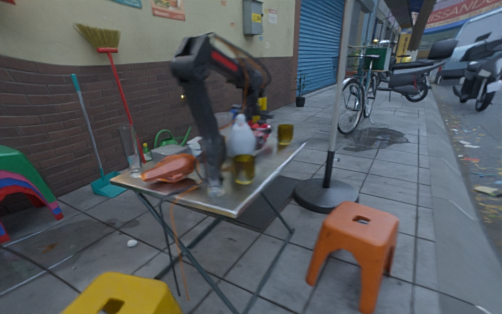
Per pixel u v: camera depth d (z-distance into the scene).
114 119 2.208
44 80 1.730
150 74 2.410
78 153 2.006
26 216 1.708
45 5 1.717
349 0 1.313
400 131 3.476
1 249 1.430
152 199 1.895
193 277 1.228
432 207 1.760
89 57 1.912
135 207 1.797
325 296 1.124
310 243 1.438
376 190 1.983
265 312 1.060
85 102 1.961
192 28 2.705
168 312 0.760
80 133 1.986
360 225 1.029
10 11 1.630
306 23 5.509
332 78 8.209
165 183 0.878
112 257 1.350
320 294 1.134
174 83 2.687
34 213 1.738
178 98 2.783
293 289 1.160
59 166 1.905
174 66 0.669
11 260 1.348
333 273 1.242
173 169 0.861
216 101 3.344
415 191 1.962
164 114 2.671
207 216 1.696
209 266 1.290
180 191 0.825
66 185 1.982
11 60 1.629
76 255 1.360
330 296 1.124
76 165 2.014
